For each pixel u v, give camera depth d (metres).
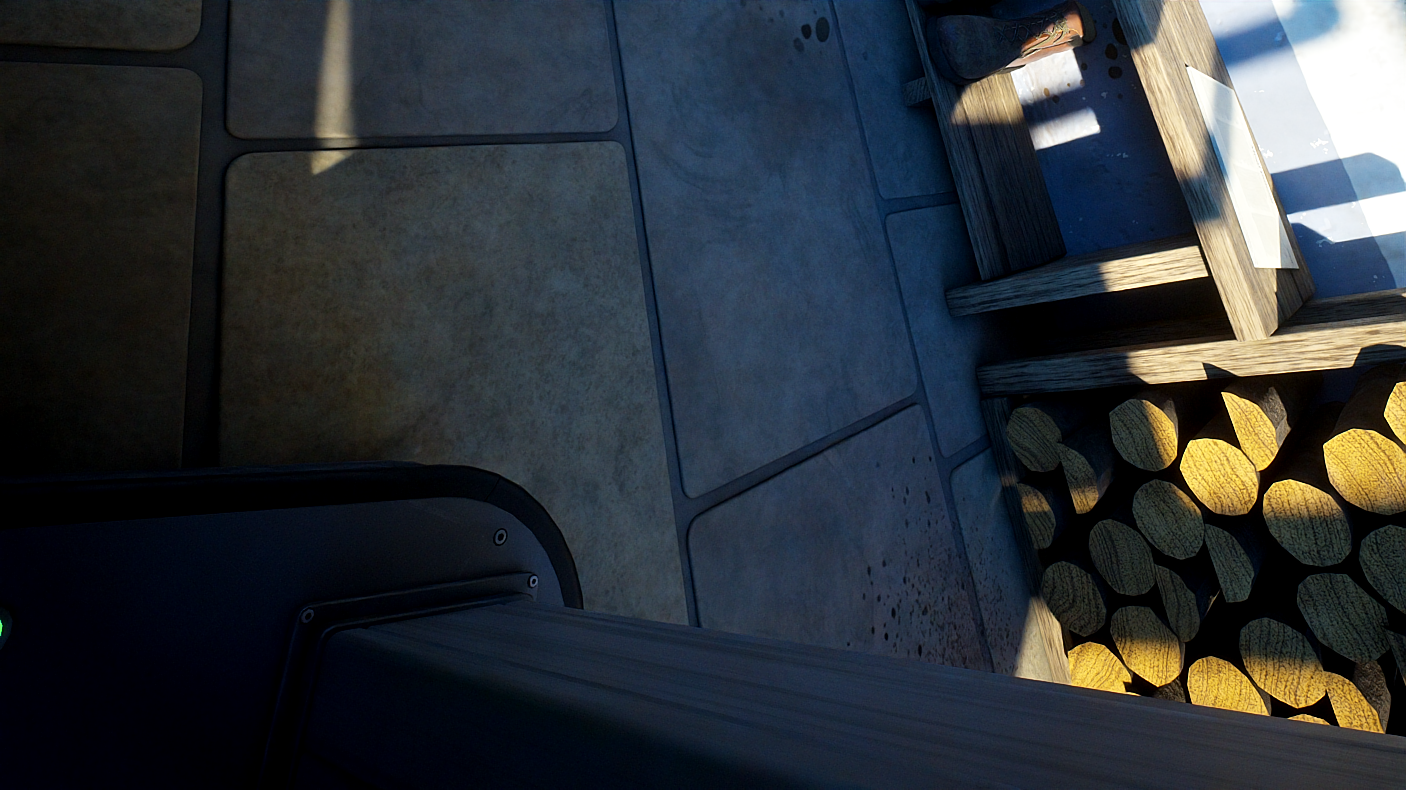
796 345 0.982
